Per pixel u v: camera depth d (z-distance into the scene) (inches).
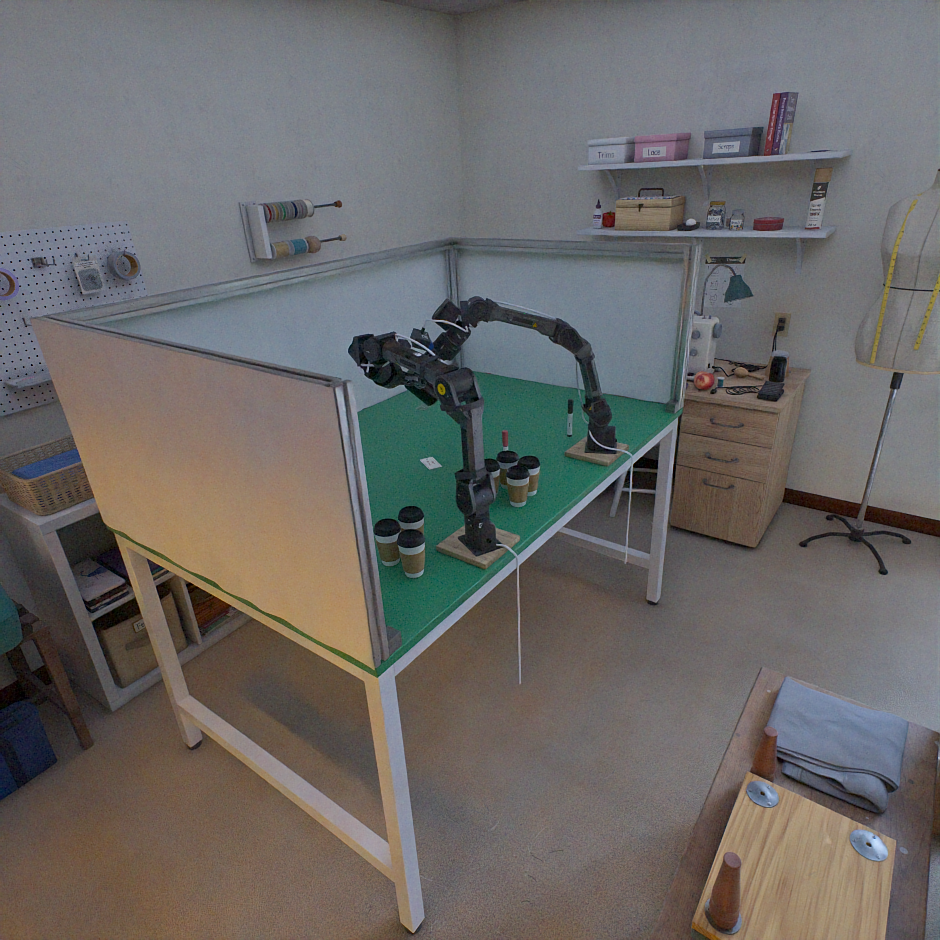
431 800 79.28
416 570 59.54
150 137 95.84
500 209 151.79
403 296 103.42
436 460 83.24
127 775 85.22
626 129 129.18
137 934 68.00
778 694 66.42
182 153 99.99
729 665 96.99
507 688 94.84
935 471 121.20
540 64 134.14
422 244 101.68
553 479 76.77
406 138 137.08
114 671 95.85
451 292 111.55
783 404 110.13
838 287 118.65
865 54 104.94
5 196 83.55
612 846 73.18
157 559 69.15
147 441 57.95
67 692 85.25
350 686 96.84
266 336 84.65
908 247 97.78
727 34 114.13
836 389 125.22
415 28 132.68
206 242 106.03
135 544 71.28
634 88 125.63
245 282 78.48
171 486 58.67
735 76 115.66
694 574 117.52
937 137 103.76
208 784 83.18
